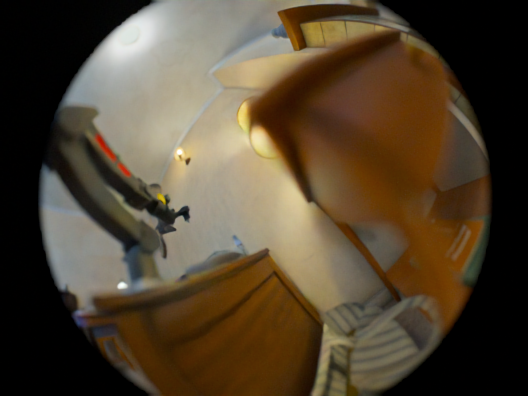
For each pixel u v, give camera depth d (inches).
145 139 37.37
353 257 12.82
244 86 33.17
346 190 3.04
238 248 13.98
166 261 40.15
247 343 4.02
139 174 45.74
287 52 11.05
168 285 3.90
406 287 4.08
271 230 19.50
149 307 2.39
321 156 2.77
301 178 7.07
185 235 32.37
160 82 23.37
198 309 4.29
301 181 7.46
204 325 3.65
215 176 29.07
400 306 3.17
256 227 20.90
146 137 37.15
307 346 5.25
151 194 8.78
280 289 11.07
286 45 12.29
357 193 2.51
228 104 36.13
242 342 3.95
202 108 47.49
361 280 11.28
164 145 48.00
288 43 12.34
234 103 34.12
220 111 37.56
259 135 2.96
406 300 3.04
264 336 5.06
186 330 2.77
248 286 8.51
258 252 13.08
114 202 3.64
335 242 14.57
